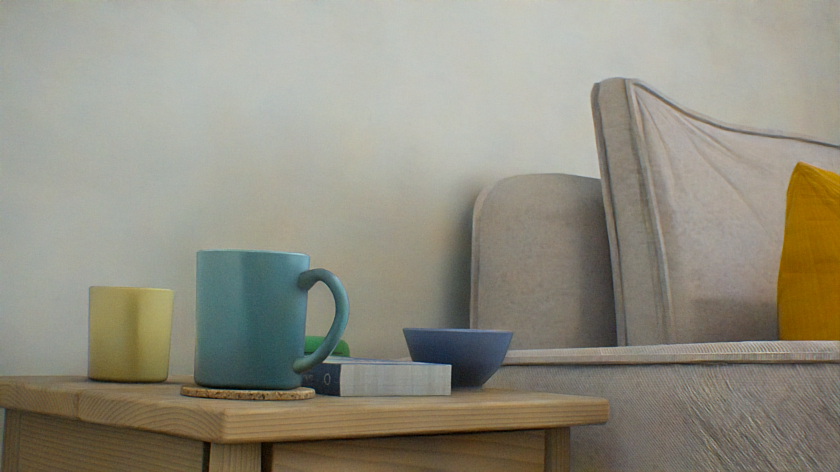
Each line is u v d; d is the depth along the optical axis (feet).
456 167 5.103
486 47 5.245
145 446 2.981
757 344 3.560
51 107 3.878
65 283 3.895
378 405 2.947
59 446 3.278
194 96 4.240
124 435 3.052
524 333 4.716
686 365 3.655
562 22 5.591
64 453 3.257
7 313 3.762
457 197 5.103
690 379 3.607
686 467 3.580
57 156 3.888
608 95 4.645
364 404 2.921
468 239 5.141
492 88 5.264
